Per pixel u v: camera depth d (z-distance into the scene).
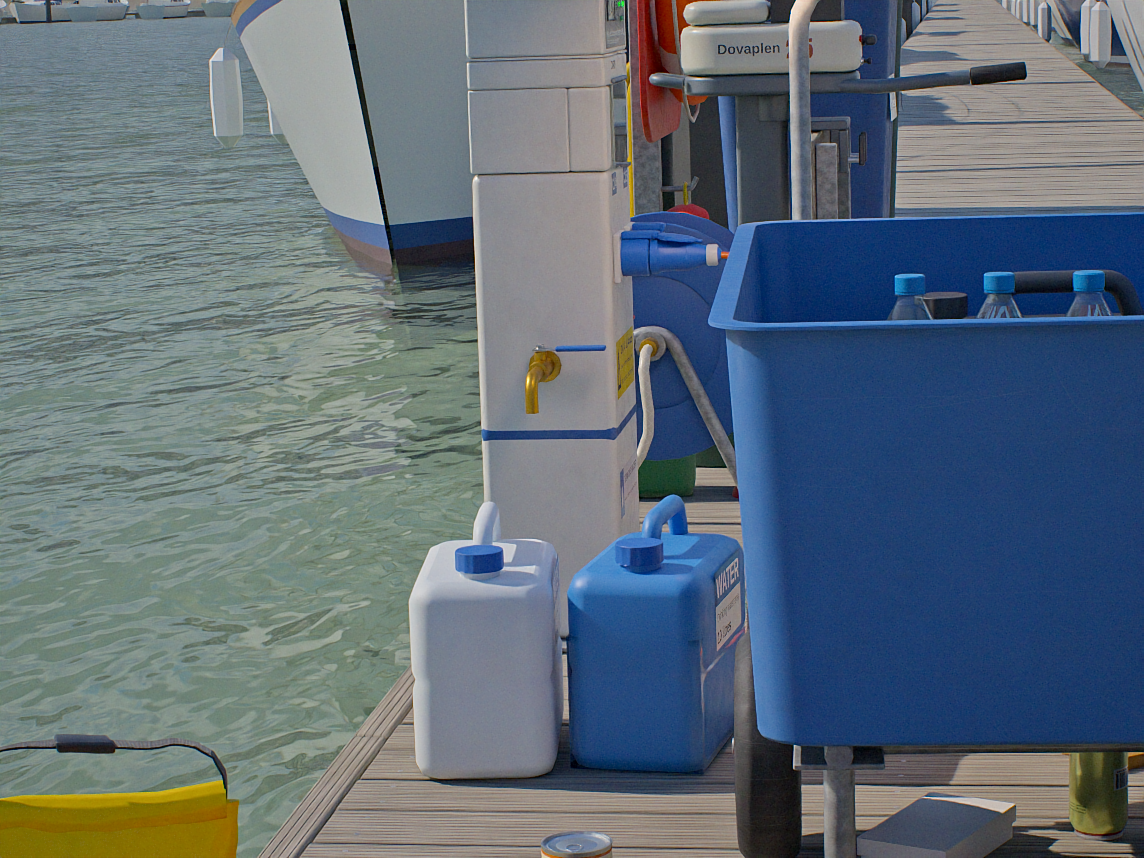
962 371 2.200
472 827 3.108
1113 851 2.946
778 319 3.129
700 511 4.912
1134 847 2.954
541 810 3.166
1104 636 2.239
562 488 3.905
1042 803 3.125
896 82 5.243
